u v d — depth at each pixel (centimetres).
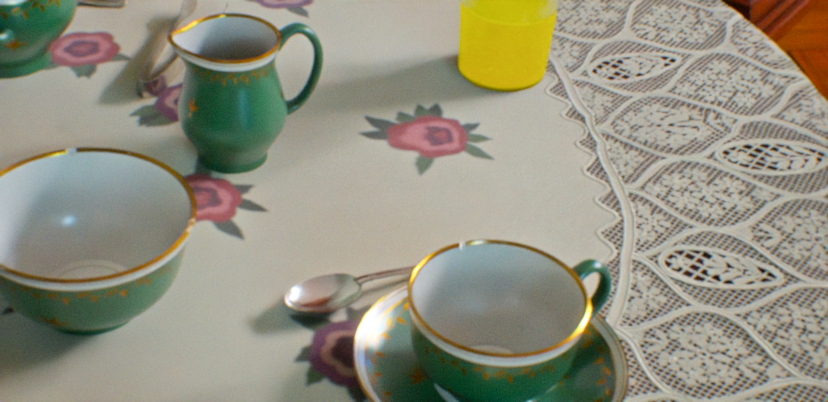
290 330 78.8
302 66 101.4
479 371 69.5
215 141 87.6
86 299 72.6
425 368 72.1
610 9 111.2
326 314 80.1
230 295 80.9
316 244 85.1
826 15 274.5
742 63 105.7
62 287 71.6
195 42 88.5
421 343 71.2
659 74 103.4
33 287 72.0
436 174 91.7
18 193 79.5
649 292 83.5
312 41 88.8
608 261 85.6
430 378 72.6
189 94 87.5
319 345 78.0
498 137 95.6
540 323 76.5
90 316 73.8
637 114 98.9
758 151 96.2
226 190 88.9
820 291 84.5
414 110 97.7
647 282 84.0
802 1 253.6
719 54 106.5
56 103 95.7
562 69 103.2
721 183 92.7
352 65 102.0
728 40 107.4
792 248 87.3
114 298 73.2
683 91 101.4
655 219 89.3
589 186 91.6
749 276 84.9
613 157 94.6
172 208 79.6
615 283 83.9
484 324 77.2
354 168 91.7
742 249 87.3
